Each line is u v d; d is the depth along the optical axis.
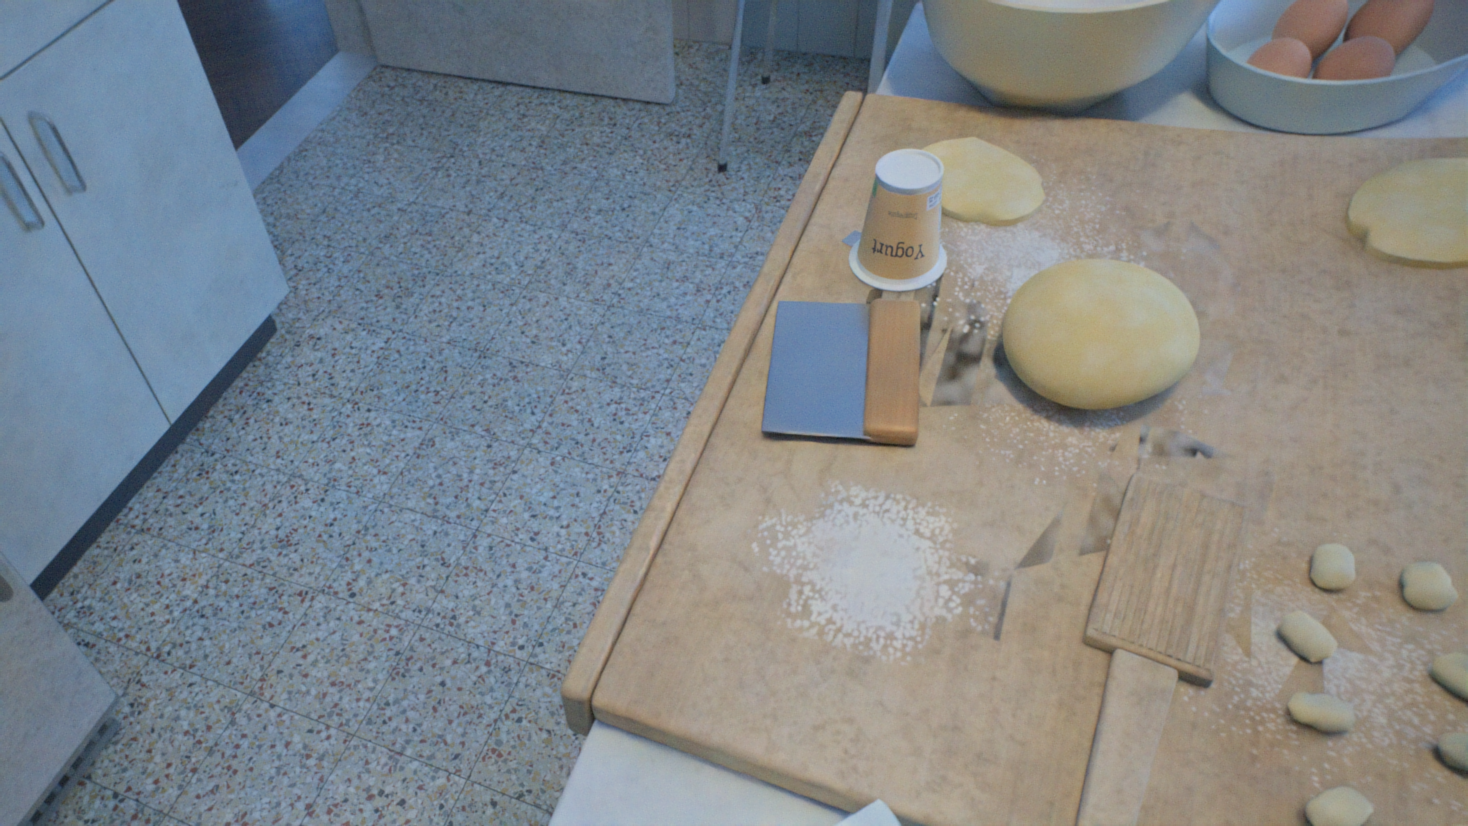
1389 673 0.505
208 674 1.652
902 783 0.495
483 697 1.568
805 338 0.686
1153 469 0.596
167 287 1.793
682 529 0.606
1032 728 0.505
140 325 1.757
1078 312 0.606
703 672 0.544
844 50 2.614
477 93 2.714
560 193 2.390
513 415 1.948
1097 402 0.599
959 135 0.824
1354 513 0.563
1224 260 0.699
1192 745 0.491
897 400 0.632
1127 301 0.603
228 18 3.149
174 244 1.786
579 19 2.507
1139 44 0.756
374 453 1.924
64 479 1.684
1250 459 0.593
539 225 2.321
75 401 1.670
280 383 2.077
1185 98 0.855
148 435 1.827
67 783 1.524
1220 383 0.631
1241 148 0.771
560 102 2.641
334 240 2.368
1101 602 0.533
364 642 1.657
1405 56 0.839
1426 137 0.782
